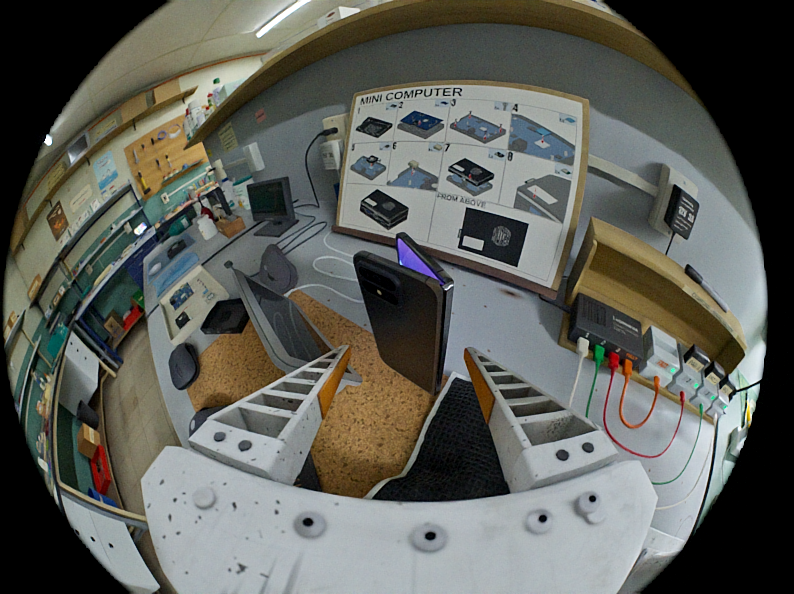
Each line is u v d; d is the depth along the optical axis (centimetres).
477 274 36.2
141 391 117.8
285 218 53.8
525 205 27.6
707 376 8.7
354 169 42.0
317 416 8.5
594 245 20.4
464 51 20.3
